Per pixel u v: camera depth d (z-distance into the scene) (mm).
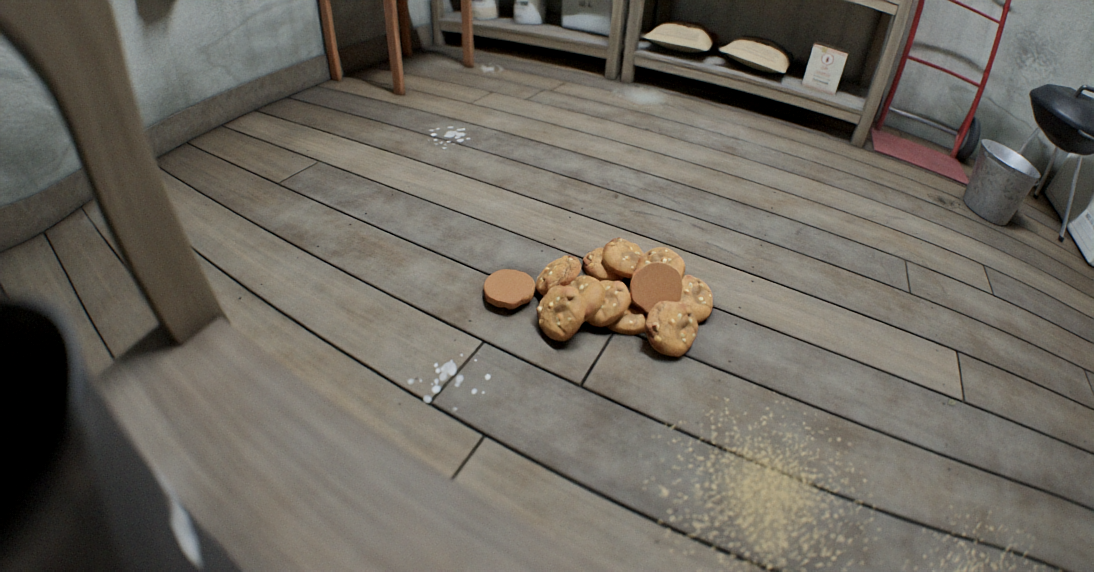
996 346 832
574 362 753
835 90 1601
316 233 968
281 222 991
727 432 665
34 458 198
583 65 2062
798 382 747
